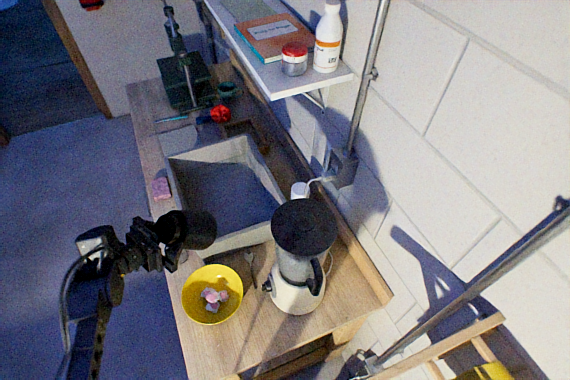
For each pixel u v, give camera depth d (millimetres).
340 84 860
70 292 537
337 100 901
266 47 831
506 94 452
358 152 882
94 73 2580
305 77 772
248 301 1004
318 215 735
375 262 991
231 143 1253
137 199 2339
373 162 828
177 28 1283
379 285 965
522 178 468
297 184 1051
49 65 3483
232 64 1848
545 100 408
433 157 623
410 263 812
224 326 958
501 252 543
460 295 634
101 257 569
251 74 1627
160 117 1564
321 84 769
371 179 863
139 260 666
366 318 1163
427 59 563
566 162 407
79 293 534
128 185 2422
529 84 420
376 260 981
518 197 483
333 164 924
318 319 967
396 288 919
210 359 903
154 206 1235
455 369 771
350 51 771
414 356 540
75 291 541
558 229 413
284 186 1287
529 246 457
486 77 472
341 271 1060
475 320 636
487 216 547
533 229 476
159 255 669
